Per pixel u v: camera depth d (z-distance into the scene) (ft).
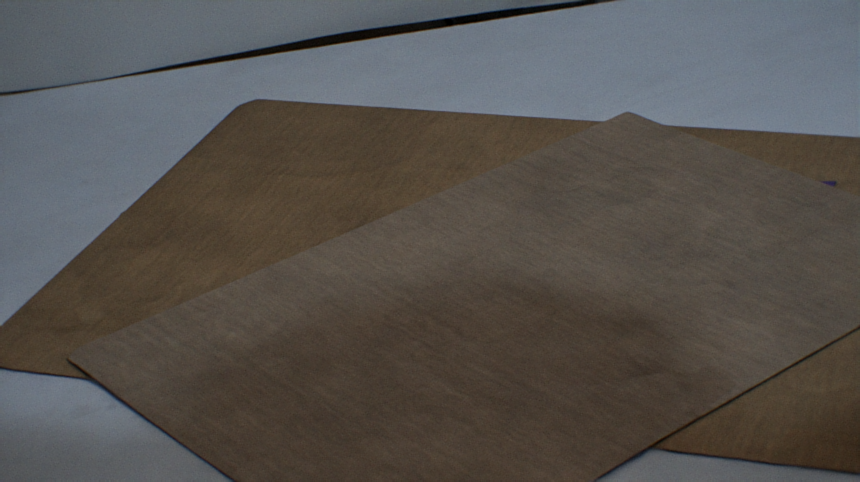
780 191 2.689
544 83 3.138
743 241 2.564
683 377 2.267
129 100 3.229
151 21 3.316
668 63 3.170
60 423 2.311
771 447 2.125
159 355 2.422
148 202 2.845
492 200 2.743
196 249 2.693
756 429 2.161
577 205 2.705
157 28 3.325
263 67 3.312
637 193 2.723
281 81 3.247
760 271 2.485
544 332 2.391
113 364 2.408
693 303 2.425
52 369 2.421
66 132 3.127
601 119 2.987
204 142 3.029
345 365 2.361
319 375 2.344
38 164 3.019
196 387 2.344
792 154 2.803
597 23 3.364
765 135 2.869
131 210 2.826
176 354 2.421
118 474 2.199
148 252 2.697
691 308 2.414
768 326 2.357
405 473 2.143
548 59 3.231
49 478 2.204
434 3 3.437
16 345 2.484
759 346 2.314
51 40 3.280
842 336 2.328
